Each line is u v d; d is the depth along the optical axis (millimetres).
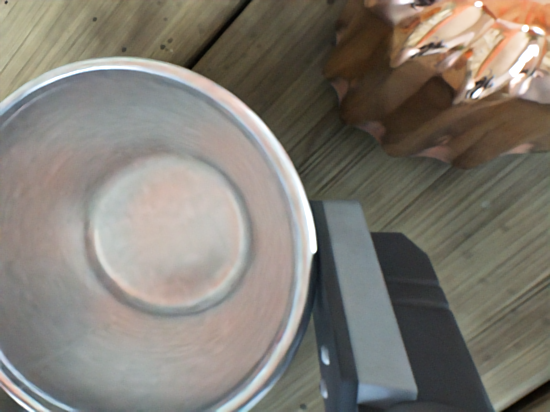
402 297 61
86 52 160
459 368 52
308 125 124
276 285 82
